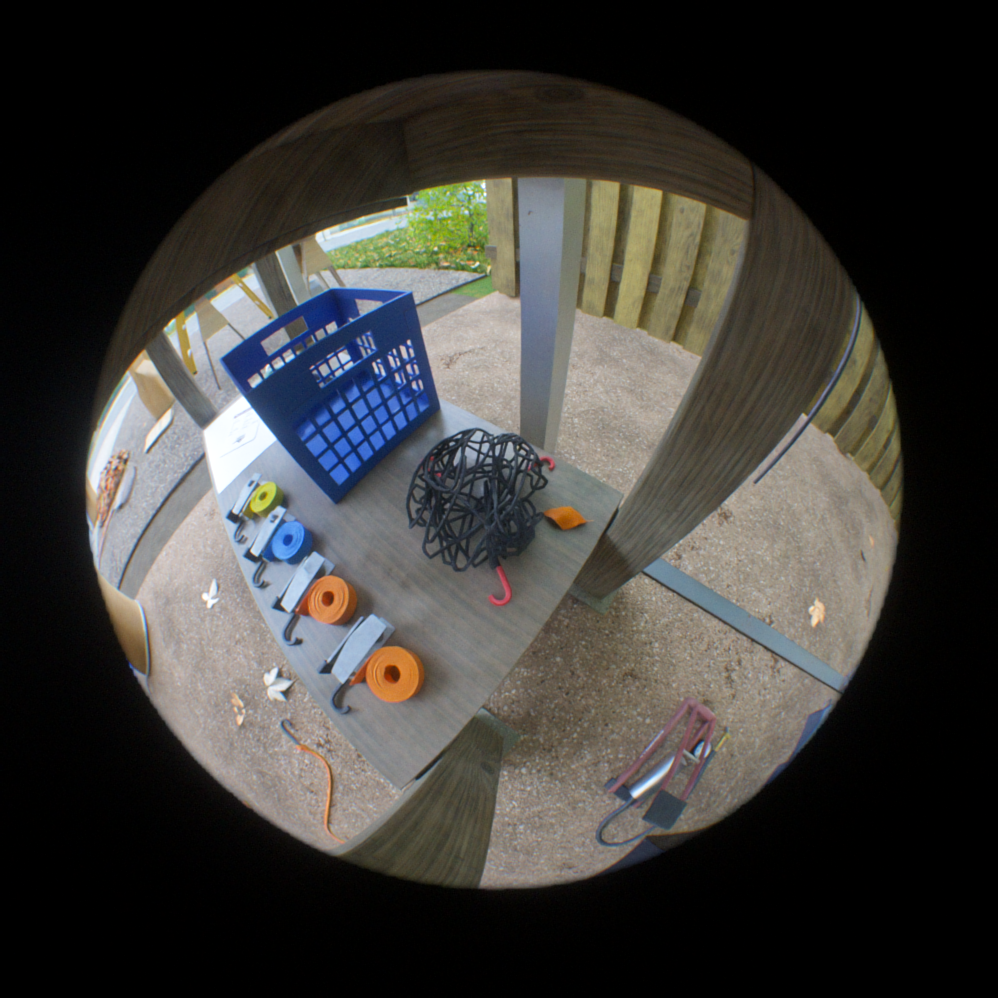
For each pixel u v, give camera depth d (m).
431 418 0.584
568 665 0.557
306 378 0.324
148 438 1.312
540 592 0.368
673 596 0.620
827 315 0.074
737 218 0.583
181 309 0.107
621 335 1.386
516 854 0.265
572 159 0.114
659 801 0.231
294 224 0.140
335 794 0.353
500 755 0.356
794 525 0.673
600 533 0.412
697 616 0.580
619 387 1.107
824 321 0.079
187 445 1.169
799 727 0.266
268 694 0.489
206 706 0.416
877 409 0.477
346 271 3.132
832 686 0.273
